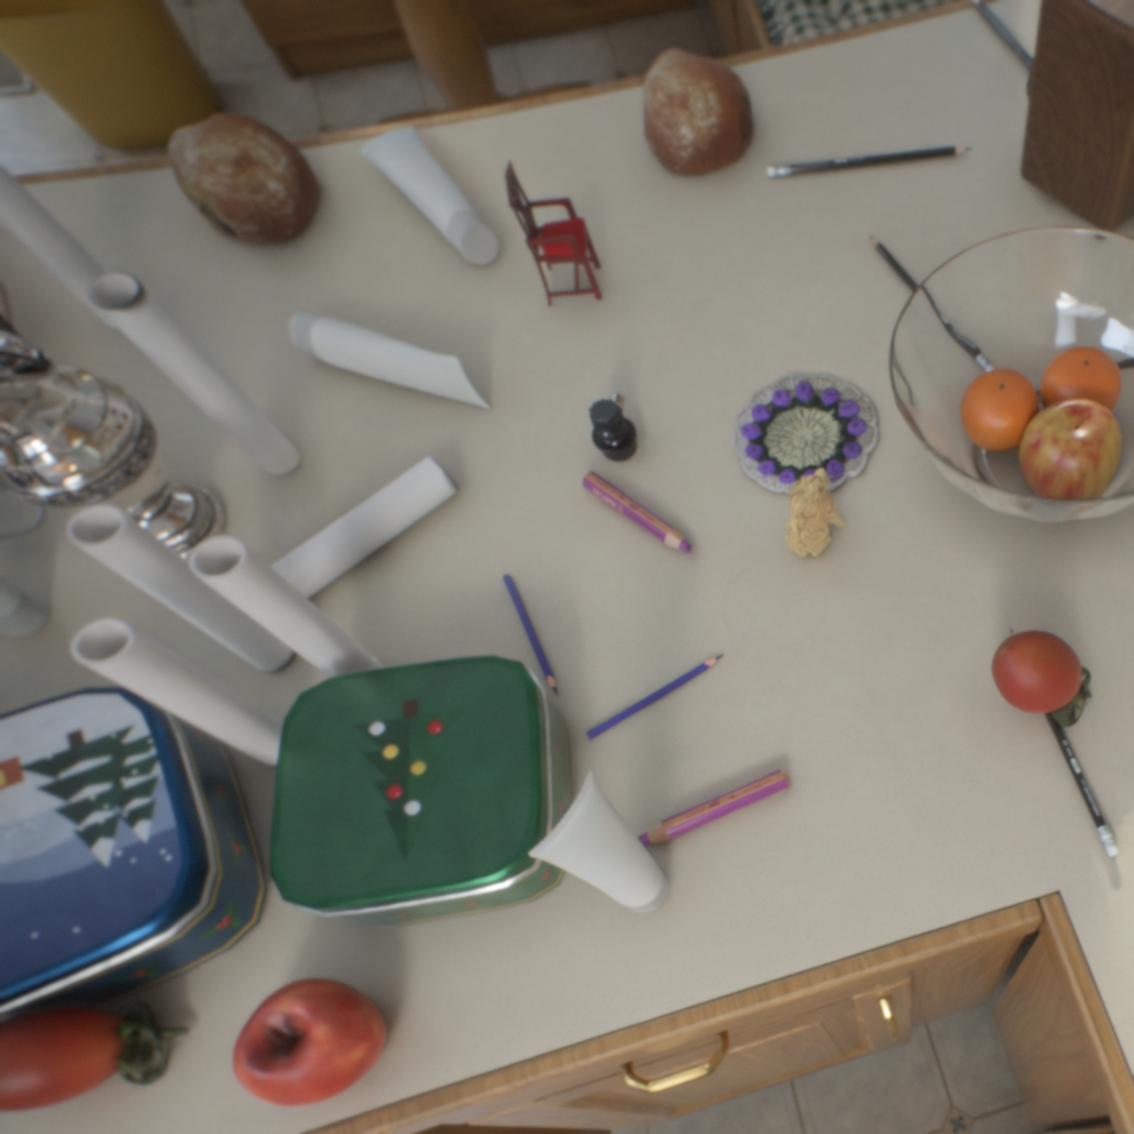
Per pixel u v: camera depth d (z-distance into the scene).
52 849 0.578
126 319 0.633
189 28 2.370
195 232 0.860
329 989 0.566
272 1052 0.547
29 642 0.712
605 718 0.680
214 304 0.830
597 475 0.744
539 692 0.624
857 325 0.812
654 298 0.828
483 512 0.749
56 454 0.630
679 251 0.848
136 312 0.632
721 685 0.688
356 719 0.611
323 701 0.616
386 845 0.579
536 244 0.775
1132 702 0.675
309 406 0.790
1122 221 0.829
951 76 0.920
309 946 0.624
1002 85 0.914
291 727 0.610
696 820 0.636
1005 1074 1.454
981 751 0.664
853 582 0.718
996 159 0.880
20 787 0.593
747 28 1.840
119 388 0.669
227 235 0.851
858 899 0.626
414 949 0.622
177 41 2.137
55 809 0.588
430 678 0.621
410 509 0.727
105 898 0.566
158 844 0.578
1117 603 0.705
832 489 0.746
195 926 0.587
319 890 0.570
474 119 0.911
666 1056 0.824
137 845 0.578
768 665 0.693
